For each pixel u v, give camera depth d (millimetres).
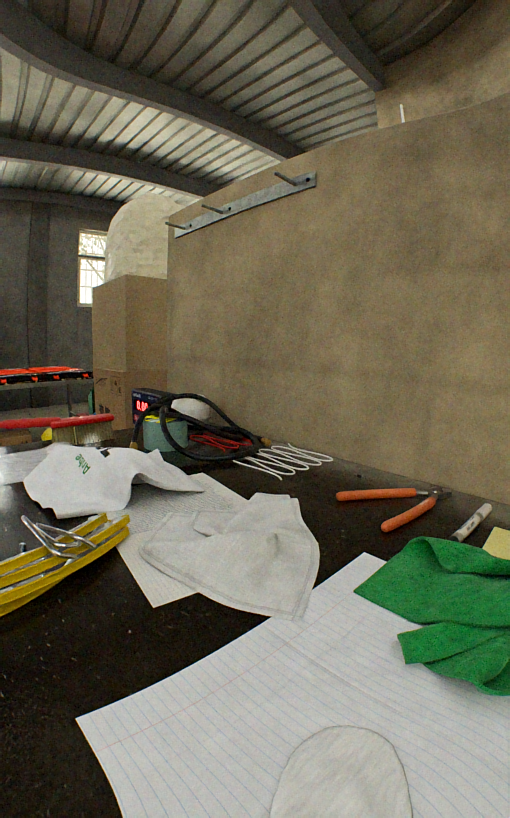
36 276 5271
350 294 698
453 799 127
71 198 5317
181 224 1098
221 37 2117
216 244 987
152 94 2661
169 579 341
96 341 1748
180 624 280
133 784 135
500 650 196
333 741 168
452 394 575
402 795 128
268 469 682
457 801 126
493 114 413
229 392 1024
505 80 1719
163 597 313
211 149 4246
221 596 315
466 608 252
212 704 201
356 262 676
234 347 984
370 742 163
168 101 2792
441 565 338
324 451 800
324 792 132
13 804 124
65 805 124
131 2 1842
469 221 500
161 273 1568
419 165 538
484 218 479
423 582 329
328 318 746
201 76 2652
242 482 613
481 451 547
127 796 129
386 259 628
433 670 214
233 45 2193
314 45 2168
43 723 162
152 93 2658
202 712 194
